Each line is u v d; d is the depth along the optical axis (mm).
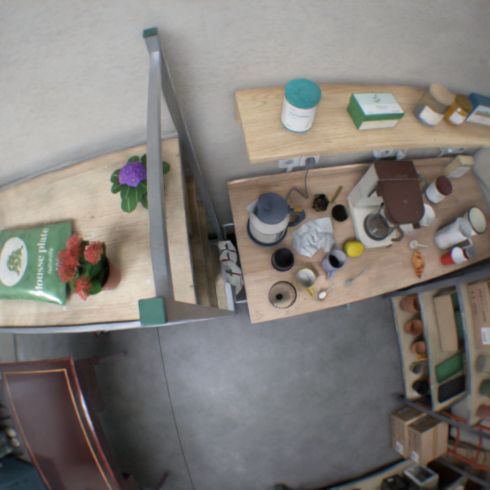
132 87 593
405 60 588
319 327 1878
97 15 365
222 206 1458
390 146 631
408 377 1609
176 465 1573
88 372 1266
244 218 1171
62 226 663
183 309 353
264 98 673
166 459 1589
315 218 1164
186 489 1498
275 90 681
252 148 626
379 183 878
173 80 606
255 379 1784
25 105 510
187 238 679
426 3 373
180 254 667
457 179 1214
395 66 616
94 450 969
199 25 462
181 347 1860
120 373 1800
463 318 1025
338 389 1736
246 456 1600
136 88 600
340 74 656
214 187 1231
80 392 1074
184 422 1691
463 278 1024
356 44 545
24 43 343
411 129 644
